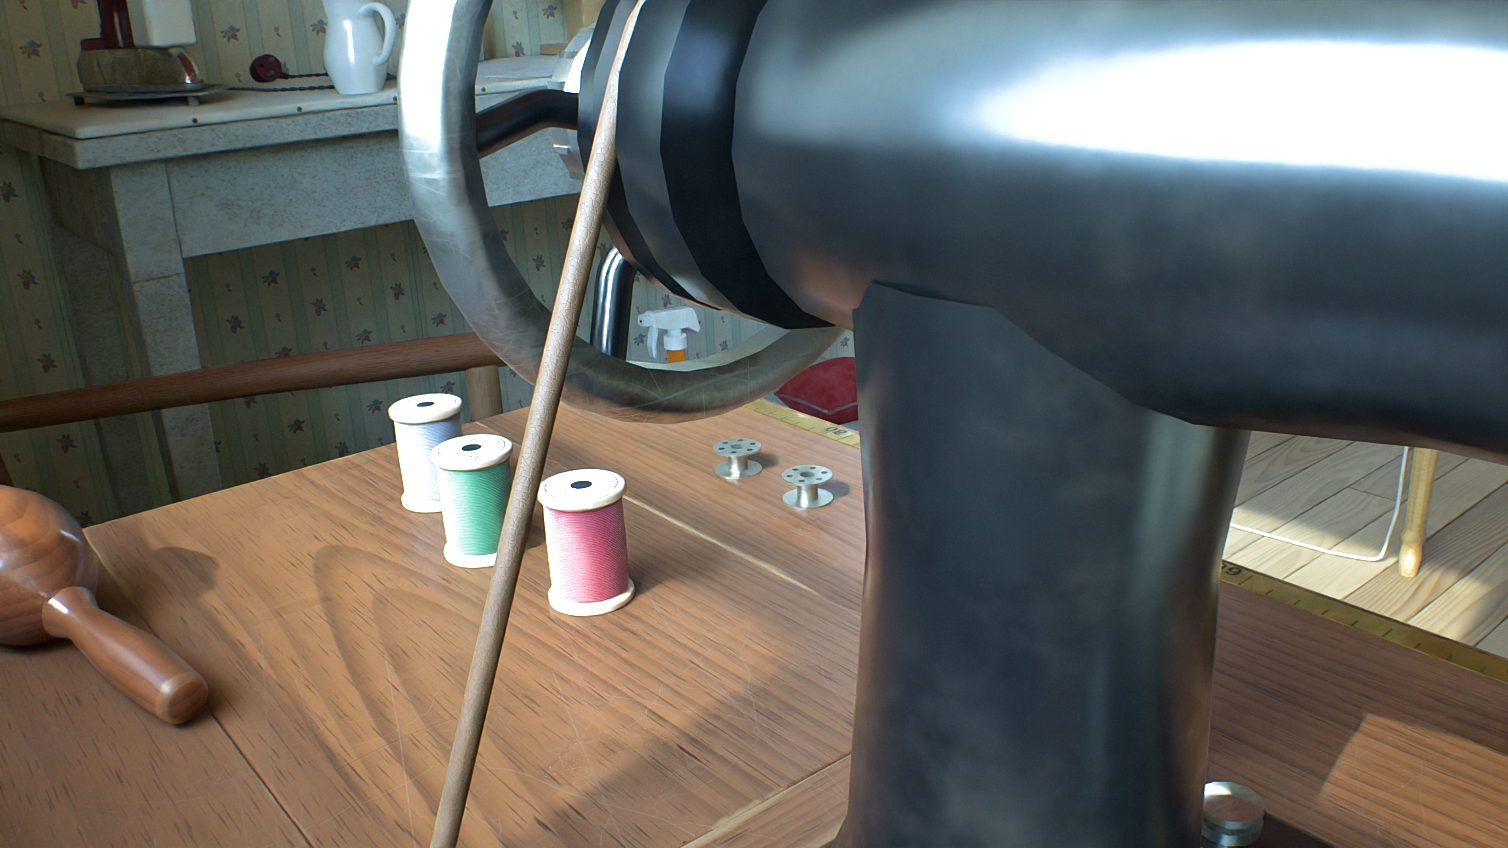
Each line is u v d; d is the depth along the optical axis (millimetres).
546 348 229
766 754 338
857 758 229
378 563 461
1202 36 145
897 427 194
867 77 180
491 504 449
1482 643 1793
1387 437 153
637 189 223
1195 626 198
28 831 315
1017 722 196
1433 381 136
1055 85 157
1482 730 331
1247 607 402
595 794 324
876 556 211
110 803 326
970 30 167
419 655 395
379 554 468
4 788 333
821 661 382
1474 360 131
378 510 508
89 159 1179
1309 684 357
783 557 452
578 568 411
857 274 193
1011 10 163
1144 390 170
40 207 1633
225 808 322
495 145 235
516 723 356
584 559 410
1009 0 164
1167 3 149
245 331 1854
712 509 496
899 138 175
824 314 216
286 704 370
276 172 1338
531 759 339
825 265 199
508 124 235
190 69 1331
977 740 200
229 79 1751
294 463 1954
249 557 470
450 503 449
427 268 2021
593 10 1951
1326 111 134
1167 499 183
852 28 184
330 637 408
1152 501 182
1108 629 190
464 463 440
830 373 2091
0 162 1589
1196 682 203
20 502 403
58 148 1225
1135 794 200
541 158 1543
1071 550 184
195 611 429
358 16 1361
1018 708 195
